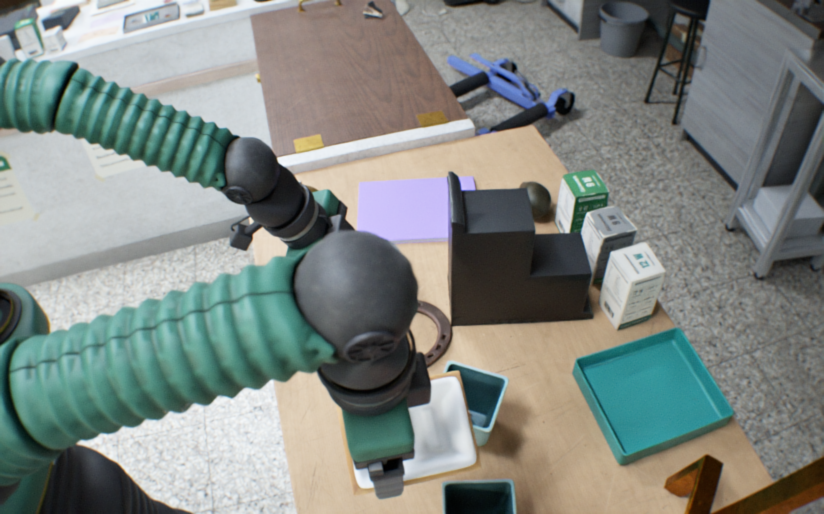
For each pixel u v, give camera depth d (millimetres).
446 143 1334
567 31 3567
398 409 436
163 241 2377
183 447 1816
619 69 3233
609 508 767
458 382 585
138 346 316
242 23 1862
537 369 928
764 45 2023
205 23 1824
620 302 930
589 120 2895
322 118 1393
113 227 2262
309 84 1505
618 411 864
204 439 1834
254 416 1887
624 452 818
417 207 1179
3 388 313
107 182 2119
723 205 2441
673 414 852
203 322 320
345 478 822
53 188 2064
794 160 2179
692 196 2487
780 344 1943
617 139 2782
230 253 2393
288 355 326
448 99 1421
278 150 1317
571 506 774
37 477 657
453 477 815
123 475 971
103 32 1817
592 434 845
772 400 1798
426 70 1521
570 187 1035
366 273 321
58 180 2048
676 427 837
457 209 841
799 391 1808
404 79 1495
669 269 2213
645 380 896
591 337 962
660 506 761
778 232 1970
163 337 317
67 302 2256
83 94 560
